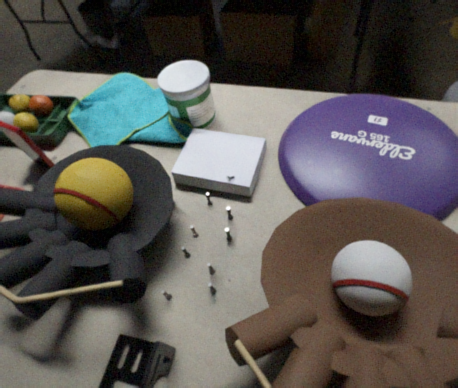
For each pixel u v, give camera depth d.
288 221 0.331
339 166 0.406
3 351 0.351
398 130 0.428
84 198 0.335
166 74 0.476
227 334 0.266
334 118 0.459
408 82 1.593
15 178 0.515
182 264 0.383
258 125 0.508
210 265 0.350
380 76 1.651
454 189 0.372
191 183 0.448
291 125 0.476
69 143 0.549
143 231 0.363
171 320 0.345
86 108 0.580
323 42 1.732
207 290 0.359
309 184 0.404
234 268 0.370
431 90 1.536
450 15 1.891
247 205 0.420
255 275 0.362
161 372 0.292
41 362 0.338
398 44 1.793
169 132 0.516
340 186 0.389
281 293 0.292
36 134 0.530
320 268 0.331
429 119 0.437
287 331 0.263
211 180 0.423
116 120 0.547
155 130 0.521
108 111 0.557
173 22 1.863
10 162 0.541
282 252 0.318
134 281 0.297
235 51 1.870
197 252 0.390
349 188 0.385
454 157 0.395
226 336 0.269
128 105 0.573
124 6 2.604
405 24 1.902
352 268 0.270
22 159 0.541
